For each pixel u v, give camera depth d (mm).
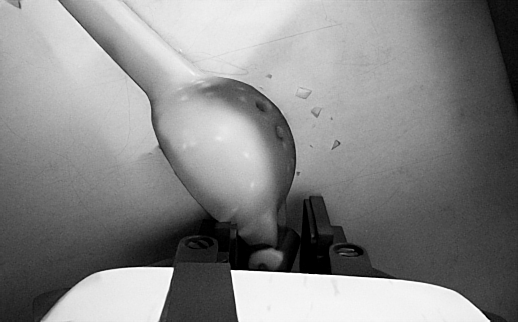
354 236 232
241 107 165
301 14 213
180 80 173
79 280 220
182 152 158
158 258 223
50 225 215
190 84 172
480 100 229
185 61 181
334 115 222
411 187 232
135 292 110
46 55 204
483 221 239
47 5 201
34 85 205
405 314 106
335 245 158
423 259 239
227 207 162
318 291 113
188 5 207
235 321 92
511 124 233
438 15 221
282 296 109
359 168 227
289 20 213
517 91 221
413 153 229
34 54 203
